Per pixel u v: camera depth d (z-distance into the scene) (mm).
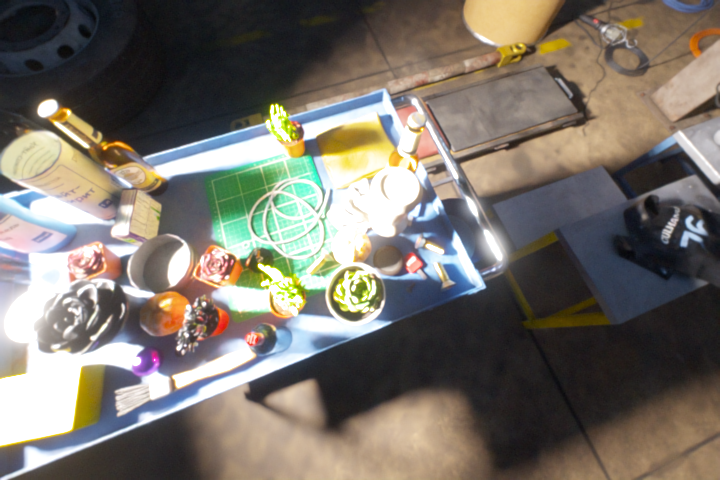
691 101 1597
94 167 491
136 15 1546
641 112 1740
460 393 1207
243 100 1717
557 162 1607
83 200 489
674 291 869
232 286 535
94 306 427
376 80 1789
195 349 499
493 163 1597
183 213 586
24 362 488
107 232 569
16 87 1329
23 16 1597
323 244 566
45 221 510
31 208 584
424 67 1834
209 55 1837
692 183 1000
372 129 652
